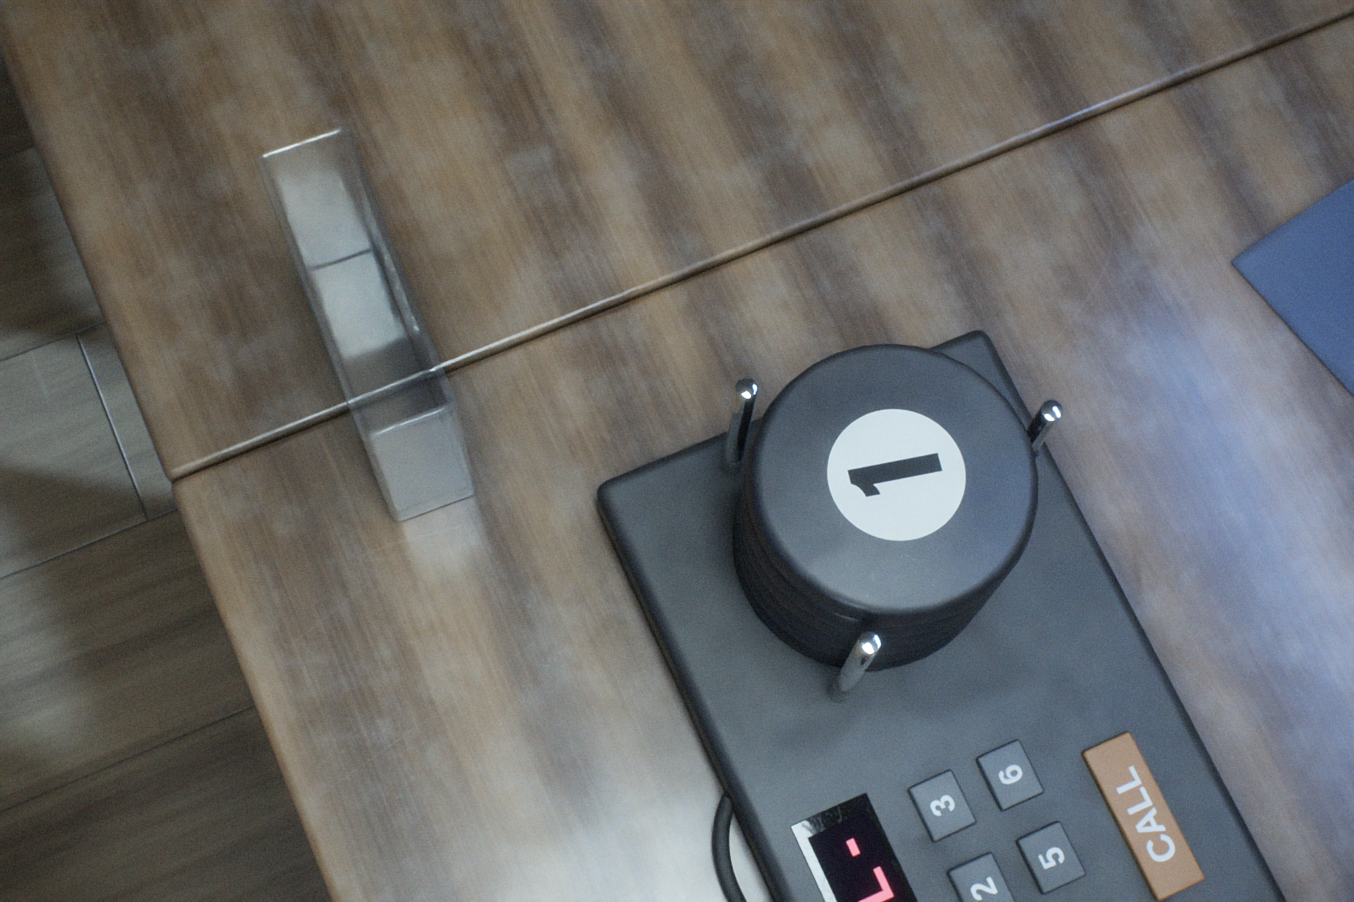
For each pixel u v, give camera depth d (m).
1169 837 0.708
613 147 0.816
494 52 0.827
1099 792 0.716
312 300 0.791
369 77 0.821
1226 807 0.716
